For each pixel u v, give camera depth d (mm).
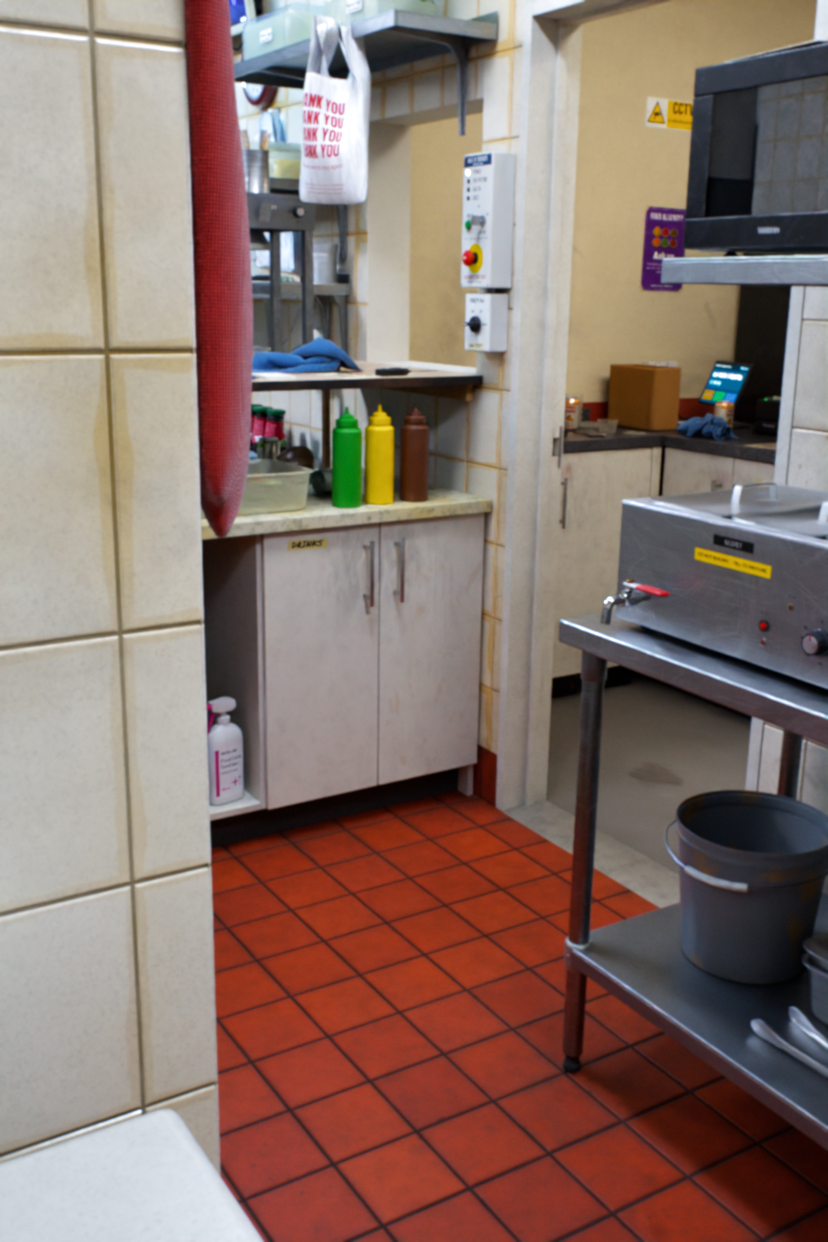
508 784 3404
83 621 890
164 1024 1005
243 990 2527
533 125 2959
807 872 2035
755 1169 2033
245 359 925
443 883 2996
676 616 1924
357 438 3057
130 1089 1002
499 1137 2100
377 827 3302
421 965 2632
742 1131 2128
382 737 3285
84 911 944
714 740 3983
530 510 3224
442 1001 2499
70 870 930
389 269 3708
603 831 3298
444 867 3080
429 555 3230
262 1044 2348
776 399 4299
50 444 849
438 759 3403
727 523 1808
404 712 3304
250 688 3118
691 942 2149
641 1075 2273
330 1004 2483
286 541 2997
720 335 4832
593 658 2062
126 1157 796
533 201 3009
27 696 881
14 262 809
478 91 3102
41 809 907
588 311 4464
